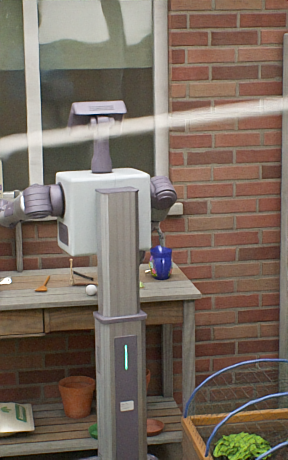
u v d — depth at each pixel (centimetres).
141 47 426.3
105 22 421.6
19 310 365.8
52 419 408.5
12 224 343.0
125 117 562.9
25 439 388.2
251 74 417.4
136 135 566.0
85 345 428.3
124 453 323.8
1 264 415.1
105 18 421.3
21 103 551.5
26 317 366.8
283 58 417.2
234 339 439.5
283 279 431.7
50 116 555.6
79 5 418.4
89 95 557.0
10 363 424.2
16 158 557.0
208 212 426.0
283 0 413.6
